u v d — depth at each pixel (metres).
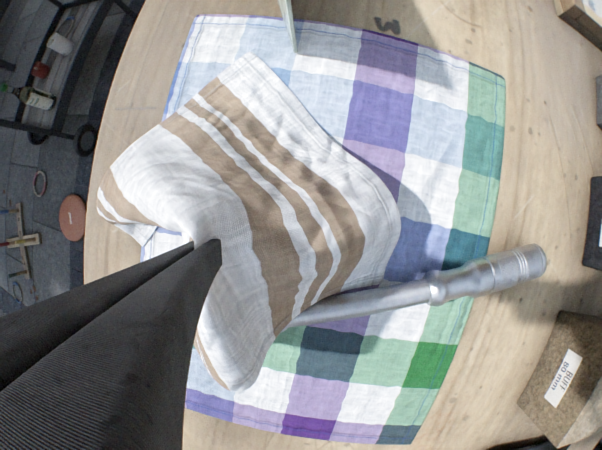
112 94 0.185
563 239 0.177
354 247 0.133
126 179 0.124
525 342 0.186
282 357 0.194
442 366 0.190
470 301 0.184
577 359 0.139
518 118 0.172
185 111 0.175
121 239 0.194
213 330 0.099
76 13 0.769
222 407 0.201
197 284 0.061
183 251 0.078
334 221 0.128
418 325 0.188
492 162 0.176
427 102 0.175
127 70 0.183
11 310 1.186
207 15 0.175
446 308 0.186
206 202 0.098
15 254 1.141
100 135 0.189
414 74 0.173
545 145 0.172
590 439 0.194
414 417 0.195
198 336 0.110
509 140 0.174
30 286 1.149
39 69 0.734
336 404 0.196
